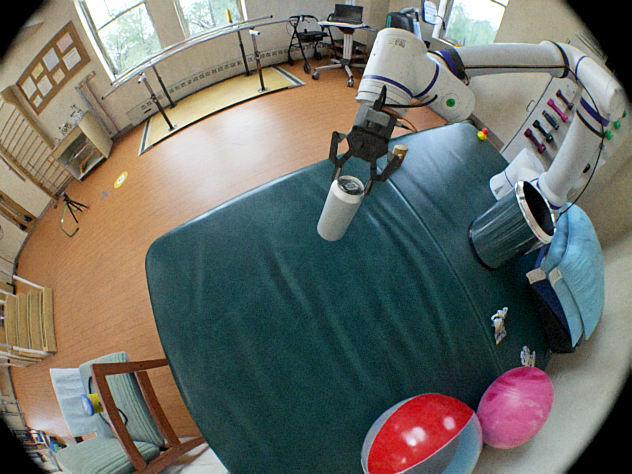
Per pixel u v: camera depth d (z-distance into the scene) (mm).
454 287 560
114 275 1151
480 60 219
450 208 686
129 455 201
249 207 717
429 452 176
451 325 511
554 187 317
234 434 403
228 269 629
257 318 564
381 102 238
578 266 239
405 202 701
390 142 834
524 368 273
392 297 568
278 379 488
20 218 1107
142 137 1875
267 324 558
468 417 212
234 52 1966
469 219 662
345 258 627
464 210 680
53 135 1063
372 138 332
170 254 658
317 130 1610
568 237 327
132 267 1175
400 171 761
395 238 649
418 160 786
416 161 784
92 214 1442
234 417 432
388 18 1338
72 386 344
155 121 1948
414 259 611
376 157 340
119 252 1231
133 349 928
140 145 1801
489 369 418
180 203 1372
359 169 768
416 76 240
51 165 1319
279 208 709
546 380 171
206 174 1471
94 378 316
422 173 756
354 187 364
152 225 1311
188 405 440
